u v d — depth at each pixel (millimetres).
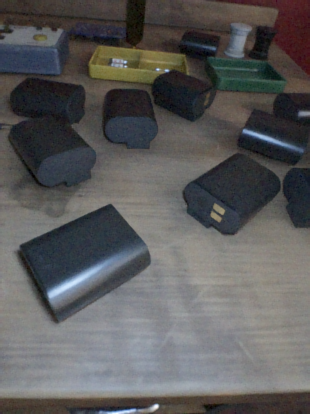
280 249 195
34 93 250
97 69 344
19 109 256
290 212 216
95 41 453
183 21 548
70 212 200
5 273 164
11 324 145
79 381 130
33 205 202
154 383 132
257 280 176
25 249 139
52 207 202
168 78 296
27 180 219
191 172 243
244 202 178
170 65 401
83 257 139
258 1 541
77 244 144
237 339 150
